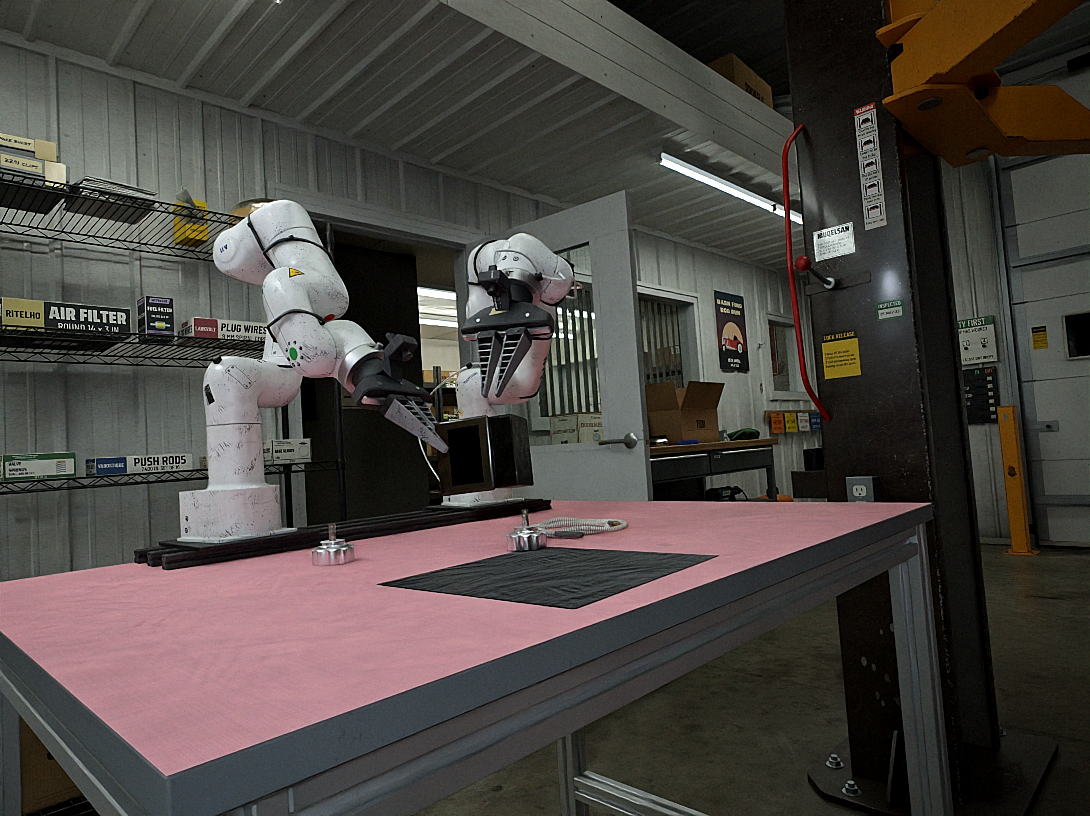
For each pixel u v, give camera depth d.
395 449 4.557
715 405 4.220
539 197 3.873
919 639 1.070
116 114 2.396
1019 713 2.283
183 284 2.501
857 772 1.904
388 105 2.778
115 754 0.351
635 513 1.256
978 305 5.467
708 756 2.126
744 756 2.110
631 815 1.467
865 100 1.873
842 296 1.921
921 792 1.071
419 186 3.306
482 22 2.276
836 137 1.929
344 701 0.372
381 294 4.585
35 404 2.160
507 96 2.793
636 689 0.544
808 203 1.988
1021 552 4.922
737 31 4.484
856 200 1.892
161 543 1.055
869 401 1.873
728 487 4.089
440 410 7.498
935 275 2.104
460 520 1.285
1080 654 2.801
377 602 0.625
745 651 3.134
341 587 0.712
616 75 2.792
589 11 2.696
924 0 1.836
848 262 1.909
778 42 4.676
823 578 0.837
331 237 2.402
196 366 2.463
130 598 0.732
